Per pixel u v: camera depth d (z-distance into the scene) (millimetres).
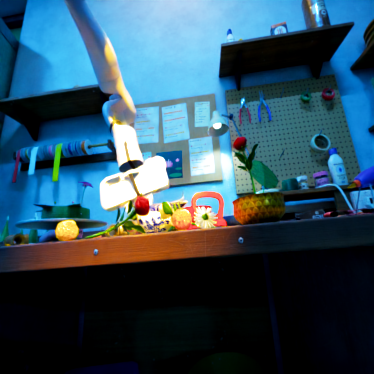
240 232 295
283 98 1082
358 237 277
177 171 1062
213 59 1218
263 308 860
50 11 1475
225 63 1087
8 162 1203
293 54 1067
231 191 1016
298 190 772
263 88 1109
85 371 613
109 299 936
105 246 312
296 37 975
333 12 1204
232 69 1130
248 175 1003
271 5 1267
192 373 607
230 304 877
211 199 1017
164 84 1214
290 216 942
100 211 1067
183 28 1301
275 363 810
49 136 1215
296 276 627
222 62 1079
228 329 856
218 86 1170
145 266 954
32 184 1150
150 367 854
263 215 367
